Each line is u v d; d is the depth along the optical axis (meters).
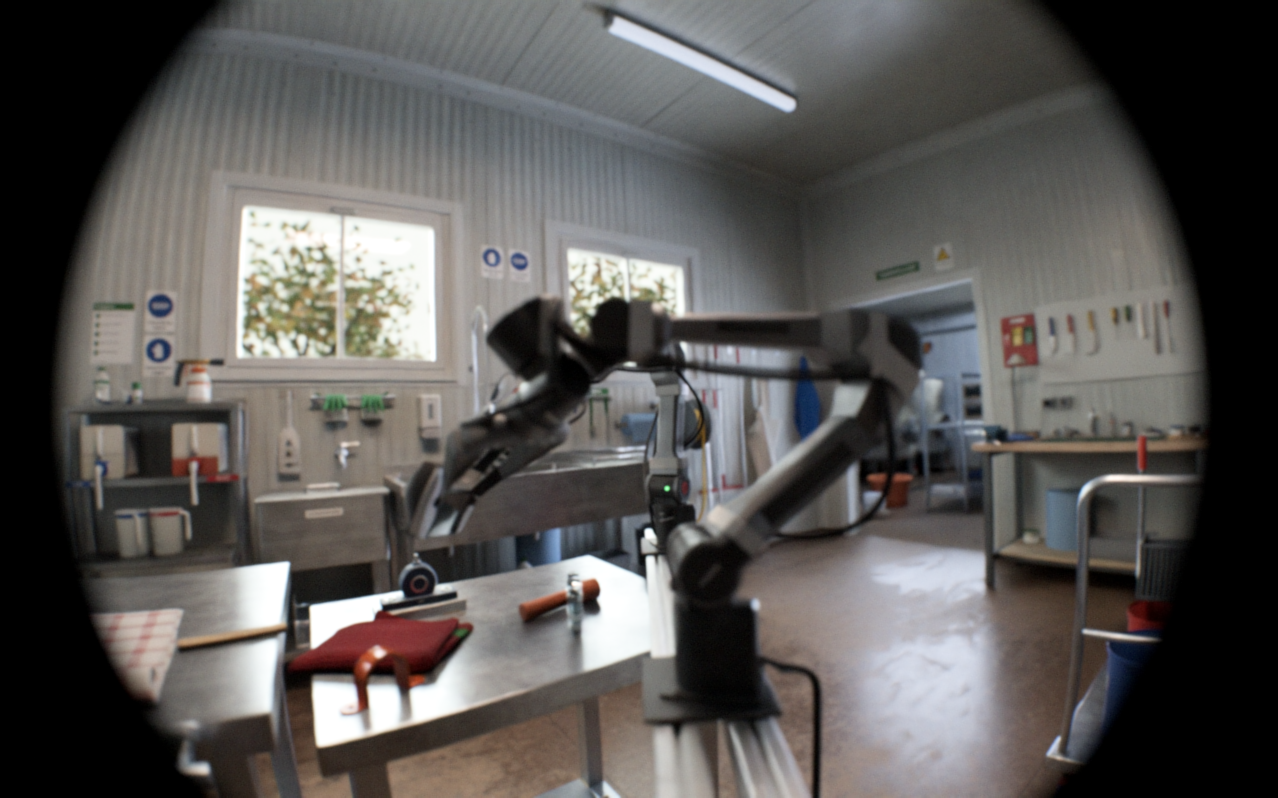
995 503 3.472
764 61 2.898
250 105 2.388
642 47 2.776
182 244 2.215
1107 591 2.531
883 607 2.781
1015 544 3.089
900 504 5.701
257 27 2.277
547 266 3.320
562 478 2.624
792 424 4.600
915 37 2.579
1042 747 1.369
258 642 0.519
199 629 0.543
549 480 2.583
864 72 2.955
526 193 3.271
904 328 0.480
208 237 2.279
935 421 8.094
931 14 2.368
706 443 3.558
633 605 0.852
